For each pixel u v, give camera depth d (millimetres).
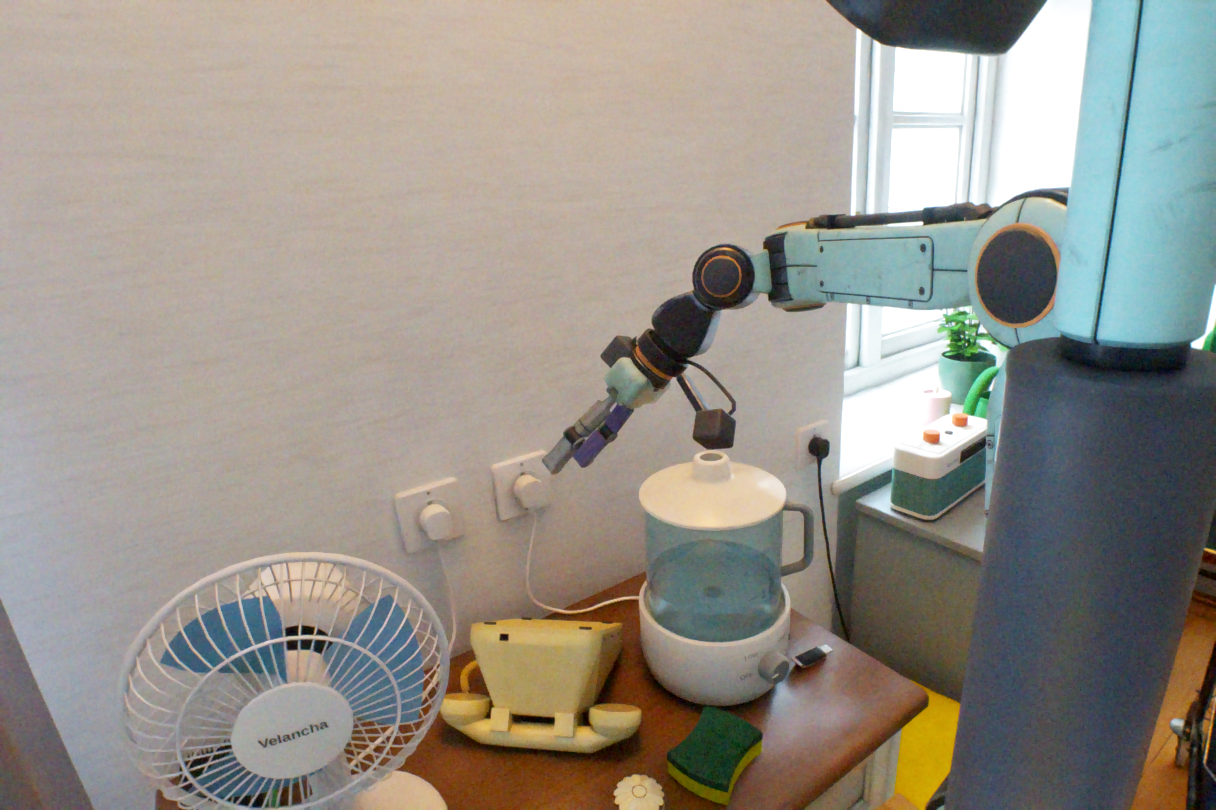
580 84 800
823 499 1278
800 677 767
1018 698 181
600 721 664
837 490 1274
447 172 733
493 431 837
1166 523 150
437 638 506
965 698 206
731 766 624
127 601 643
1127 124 139
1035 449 164
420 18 681
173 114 581
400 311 737
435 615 506
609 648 732
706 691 714
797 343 1132
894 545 1256
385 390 747
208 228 616
